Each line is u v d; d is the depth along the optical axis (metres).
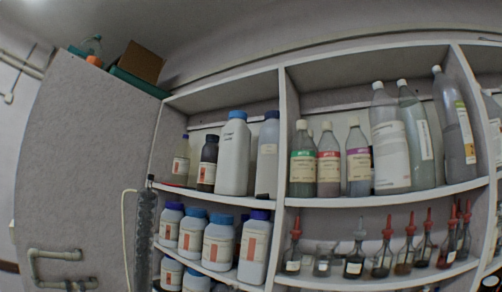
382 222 0.353
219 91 0.692
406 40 0.418
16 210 0.249
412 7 0.393
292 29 0.776
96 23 0.929
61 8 0.704
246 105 0.769
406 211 0.313
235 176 0.516
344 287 0.226
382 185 0.282
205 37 1.113
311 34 0.703
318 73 0.501
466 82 0.151
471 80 0.132
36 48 0.922
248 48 0.908
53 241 0.335
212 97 0.745
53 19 0.770
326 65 0.458
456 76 0.192
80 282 0.331
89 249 0.444
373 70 0.418
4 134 0.685
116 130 0.639
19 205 0.264
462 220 0.132
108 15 0.881
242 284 0.355
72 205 0.440
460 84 0.180
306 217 0.504
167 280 0.507
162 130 0.817
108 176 0.586
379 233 0.345
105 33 1.042
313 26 0.708
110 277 0.469
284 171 0.409
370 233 0.363
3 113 0.678
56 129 0.430
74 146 0.485
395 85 0.421
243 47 0.933
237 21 0.962
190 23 1.006
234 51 0.965
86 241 0.445
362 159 0.327
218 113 0.850
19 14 0.551
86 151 0.524
